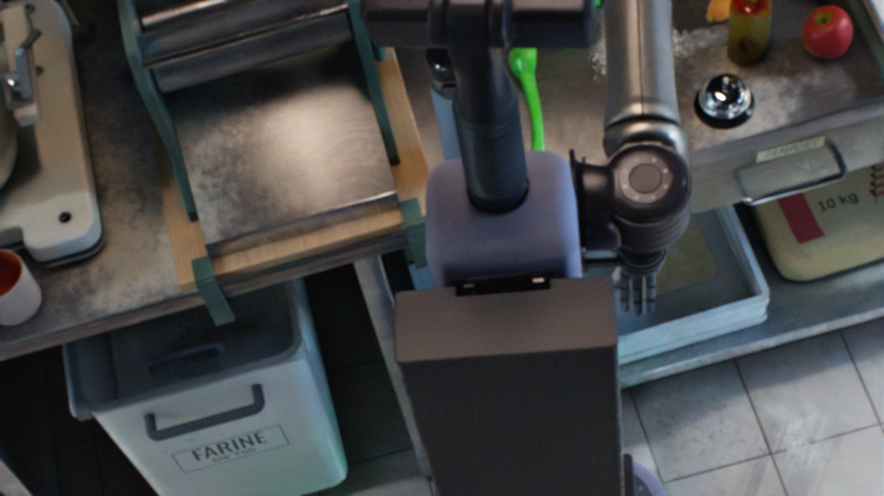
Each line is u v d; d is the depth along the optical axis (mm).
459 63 1417
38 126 2205
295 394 2493
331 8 1961
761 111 2117
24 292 2090
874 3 2132
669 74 1719
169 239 2165
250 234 2083
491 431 1716
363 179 2106
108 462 3047
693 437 2886
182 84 2039
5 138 2046
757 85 2138
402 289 2896
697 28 2200
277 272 2123
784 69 2144
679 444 2883
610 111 1704
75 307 2135
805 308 2752
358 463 2965
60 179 2154
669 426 2903
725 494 2824
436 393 1634
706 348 2744
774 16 2189
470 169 1577
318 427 2623
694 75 2162
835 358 2918
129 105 2290
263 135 2116
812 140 2164
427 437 1730
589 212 1651
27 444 3093
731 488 2827
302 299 2806
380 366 3056
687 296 2785
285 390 2474
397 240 2122
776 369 2925
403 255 2931
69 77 2242
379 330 2395
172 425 2488
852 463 2815
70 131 2192
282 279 2140
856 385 2886
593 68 2194
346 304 3135
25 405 3137
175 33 1982
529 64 2152
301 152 2112
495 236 1614
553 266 1621
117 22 2371
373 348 3078
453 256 1617
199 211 2112
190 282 2104
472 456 1775
